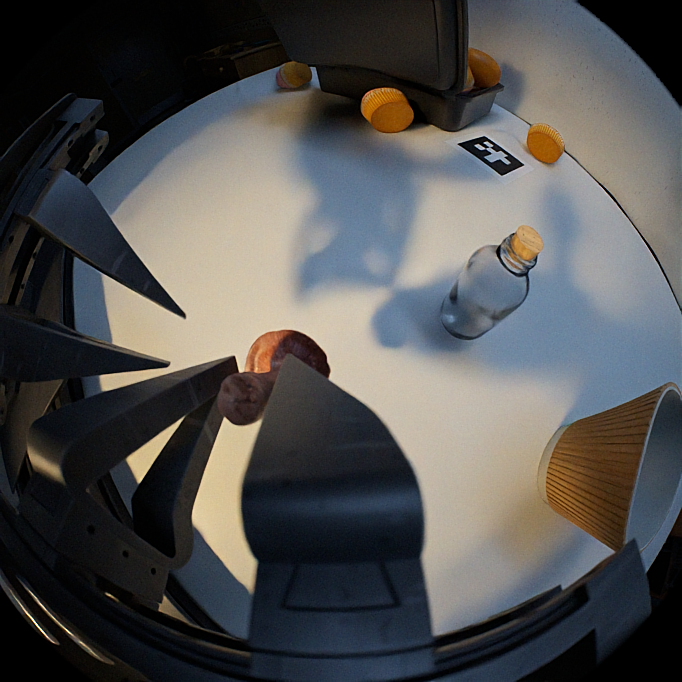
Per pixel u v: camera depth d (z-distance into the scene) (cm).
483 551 13.7
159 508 5.1
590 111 14.1
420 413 17.3
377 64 17.7
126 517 15.2
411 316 19.2
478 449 16.1
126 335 21.0
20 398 15.6
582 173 23.8
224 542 15.4
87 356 5.9
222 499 16.5
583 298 18.3
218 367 8.4
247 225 22.9
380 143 25.3
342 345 19.0
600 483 7.3
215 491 16.7
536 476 14.8
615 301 17.8
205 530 15.7
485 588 12.4
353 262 20.8
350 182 23.5
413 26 10.0
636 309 17.1
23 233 5.1
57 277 19.6
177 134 32.5
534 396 16.6
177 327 20.6
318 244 21.5
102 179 33.2
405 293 19.7
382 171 23.7
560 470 11.9
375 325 19.2
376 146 25.1
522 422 16.2
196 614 12.0
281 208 23.1
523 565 12.5
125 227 25.8
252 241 22.3
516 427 16.2
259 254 21.8
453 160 23.9
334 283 20.4
